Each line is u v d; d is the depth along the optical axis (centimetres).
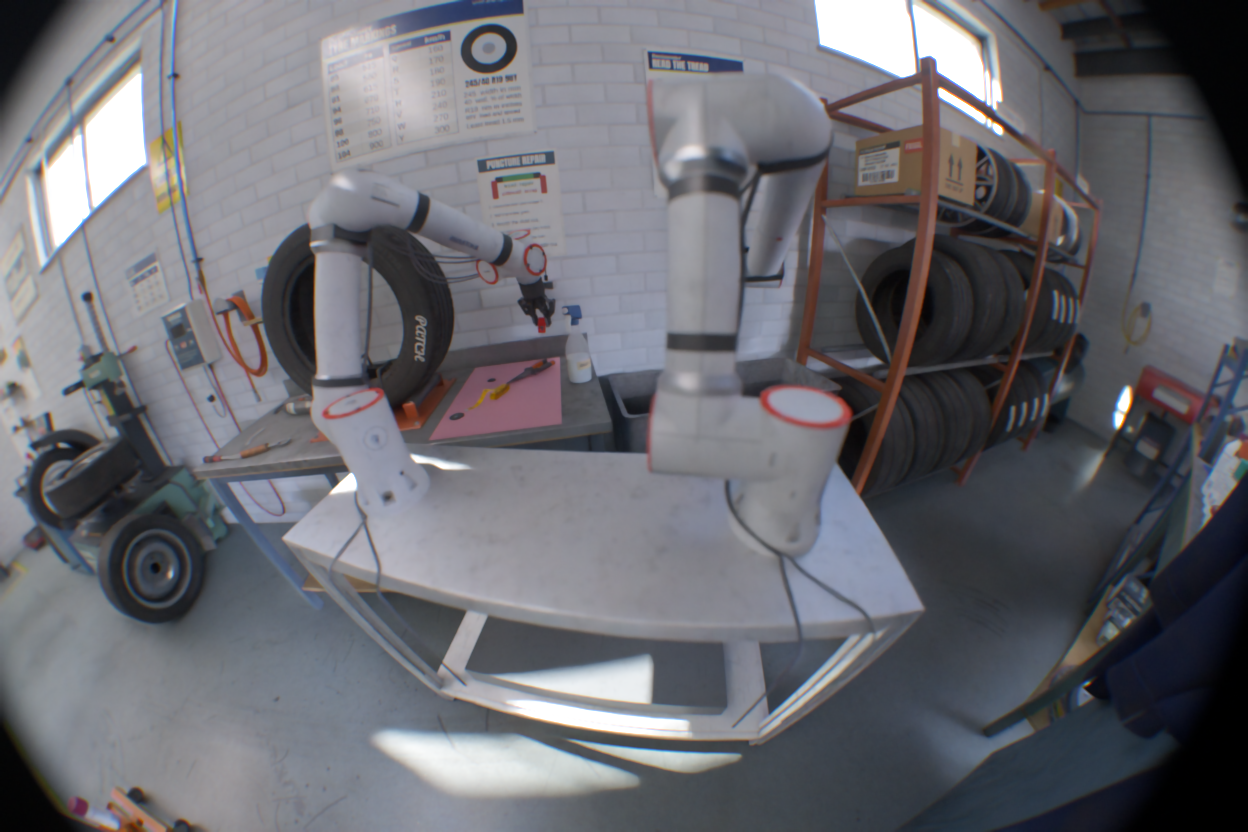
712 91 27.8
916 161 77.7
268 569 133.9
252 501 157.9
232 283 103.2
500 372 127.9
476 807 59.8
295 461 78.2
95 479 67.3
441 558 45.8
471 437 83.8
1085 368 159.6
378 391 53.6
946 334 97.5
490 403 101.9
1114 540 71.1
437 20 74.3
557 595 40.0
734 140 30.0
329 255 48.5
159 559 91.0
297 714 73.9
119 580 62.4
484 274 81.2
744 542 44.8
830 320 155.6
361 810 51.5
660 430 40.3
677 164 32.3
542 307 101.0
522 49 85.9
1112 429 131.8
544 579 42.3
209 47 48.0
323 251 47.8
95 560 64.7
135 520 80.5
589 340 144.6
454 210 55.8
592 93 98.1
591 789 66.4
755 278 64.8
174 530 103.4
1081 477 119.5
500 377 122.7
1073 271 154.2
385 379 92.6
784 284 143.6
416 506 56.6
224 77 59.2
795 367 147.8
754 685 79.4
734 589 38.4
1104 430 141.0
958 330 96.0
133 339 95.8
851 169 119.1
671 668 80.6
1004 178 74.0
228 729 57.9
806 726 73.6
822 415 35.3
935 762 48.0
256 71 63.9
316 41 66.3
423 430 89.1
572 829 55.8
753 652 88.9
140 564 77.6
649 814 58.8
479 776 68.5
